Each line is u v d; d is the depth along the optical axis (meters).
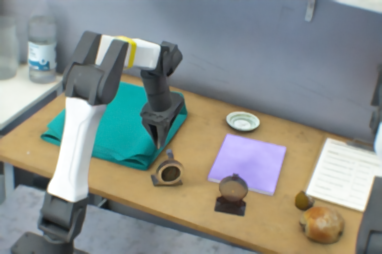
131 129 1.826
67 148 1.263
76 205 1.286
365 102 1.885
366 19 1.776
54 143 1.758
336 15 1.805
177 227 2.171
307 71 1.914
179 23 2.010
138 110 1.916
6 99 2.080
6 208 1.480
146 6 2.029
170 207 1.578
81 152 1.260
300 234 1.538
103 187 1.619
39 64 2.146
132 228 1.467
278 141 1.888
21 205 1.495
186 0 1.966
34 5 2.195
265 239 1.510
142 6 2.034
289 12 1.855
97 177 1.652
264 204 1.624
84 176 1.298
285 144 1.877
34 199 1.519
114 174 1.670
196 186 1.661
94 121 1.263
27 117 2.435
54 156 1.712
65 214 1.280
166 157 1.760
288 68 1.934
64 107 1.933
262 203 1.627
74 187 1.273
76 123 1.248
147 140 1.745
